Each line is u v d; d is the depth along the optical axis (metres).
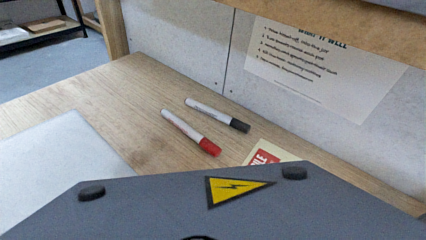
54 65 2.037
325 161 0.376
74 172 0.322
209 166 0.349
